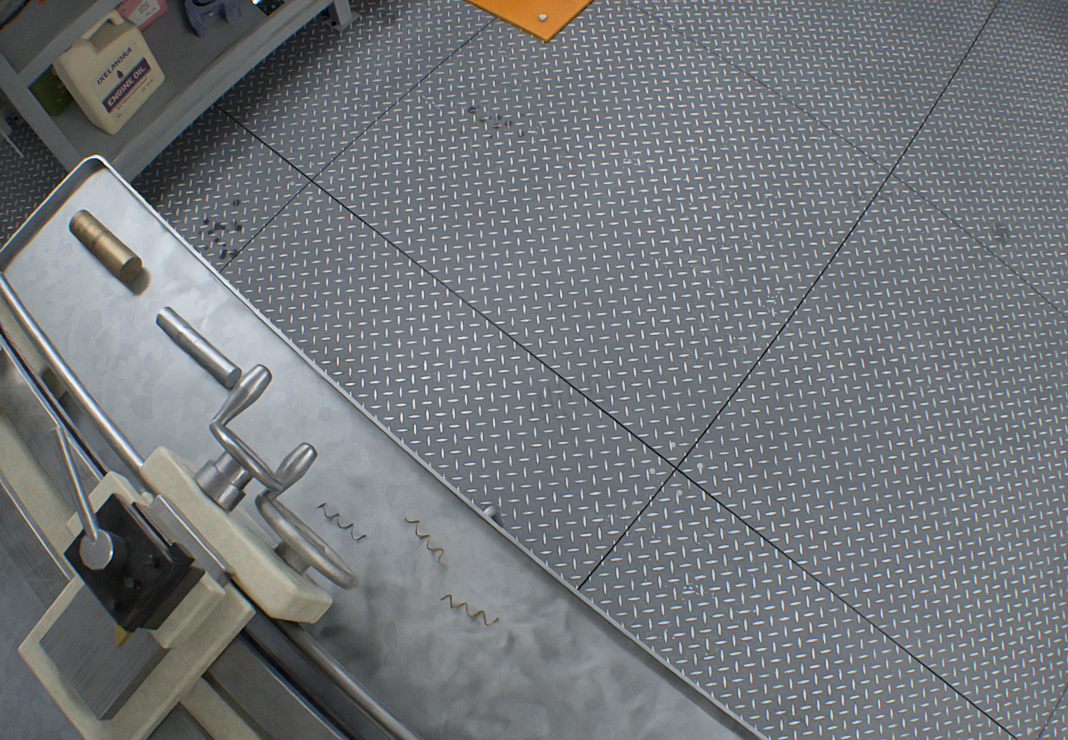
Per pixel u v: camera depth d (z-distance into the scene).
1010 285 1.570
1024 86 1.775
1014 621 1.321
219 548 0.468
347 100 1.756
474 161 1.686
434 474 0.608
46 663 0.438
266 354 0.660
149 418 0.642
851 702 1.290
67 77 1.400
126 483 0.450
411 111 1.738
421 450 1.473
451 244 1.617
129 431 0.638
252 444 0.633
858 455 1.451
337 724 0.467
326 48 1.817
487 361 1.530
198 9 1.674
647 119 1.718
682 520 1.419
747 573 1.382
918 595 1.352
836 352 1.523
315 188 1.674
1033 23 1.866
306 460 0.521
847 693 1.296
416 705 0.561
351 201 1.659
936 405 1.480
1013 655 1.297
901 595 1.354
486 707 0.561
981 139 1.707
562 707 0.560
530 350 1.536
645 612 1.364
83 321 0.676
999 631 1.316
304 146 1.714
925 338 1.530
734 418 1.482
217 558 0.447
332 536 0.607
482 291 1.580
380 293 1.584
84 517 0.361
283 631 0.512
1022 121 1.732
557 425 1.485
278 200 1.667
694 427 1.478
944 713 1.269
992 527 1.389
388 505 0.615
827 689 1.301
